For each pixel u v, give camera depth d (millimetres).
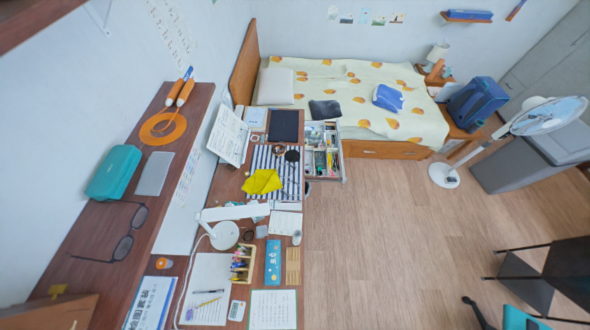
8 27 209
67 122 440
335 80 2069
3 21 206
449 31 2124
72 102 449
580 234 1788
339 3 1949
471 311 1469
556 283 1141
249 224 1079
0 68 333
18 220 364
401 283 1568
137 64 631
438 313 1462
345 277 1588
